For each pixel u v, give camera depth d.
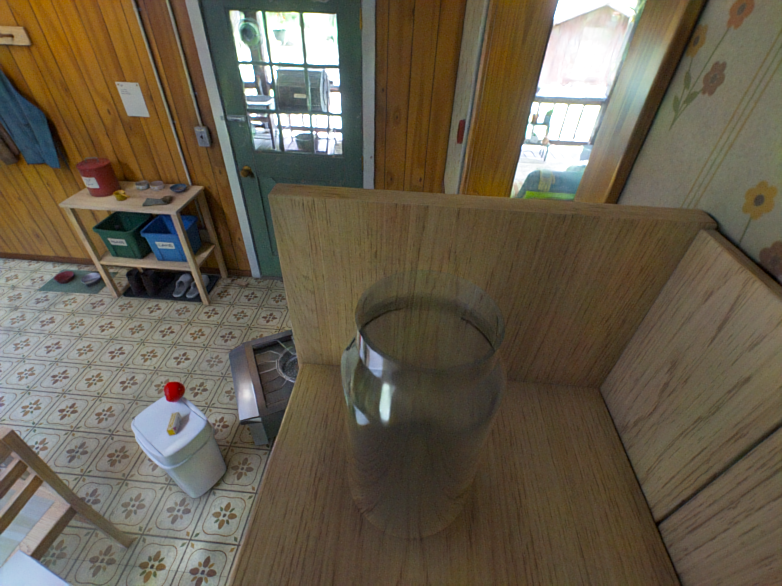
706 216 0.262
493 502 0.284
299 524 0.269
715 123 0.268
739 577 0.209
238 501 1.887
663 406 0.279
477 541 0.264
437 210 0.266
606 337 0.327
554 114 11.279
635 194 0.358
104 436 2.132
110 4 2.141
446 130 2.410
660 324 0.289
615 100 0.378
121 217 2.928
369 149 2.512
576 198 0.451
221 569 1.670
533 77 1.222
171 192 2.687
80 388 2.372
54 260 3.374
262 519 0.271
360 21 2.084
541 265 0.287
